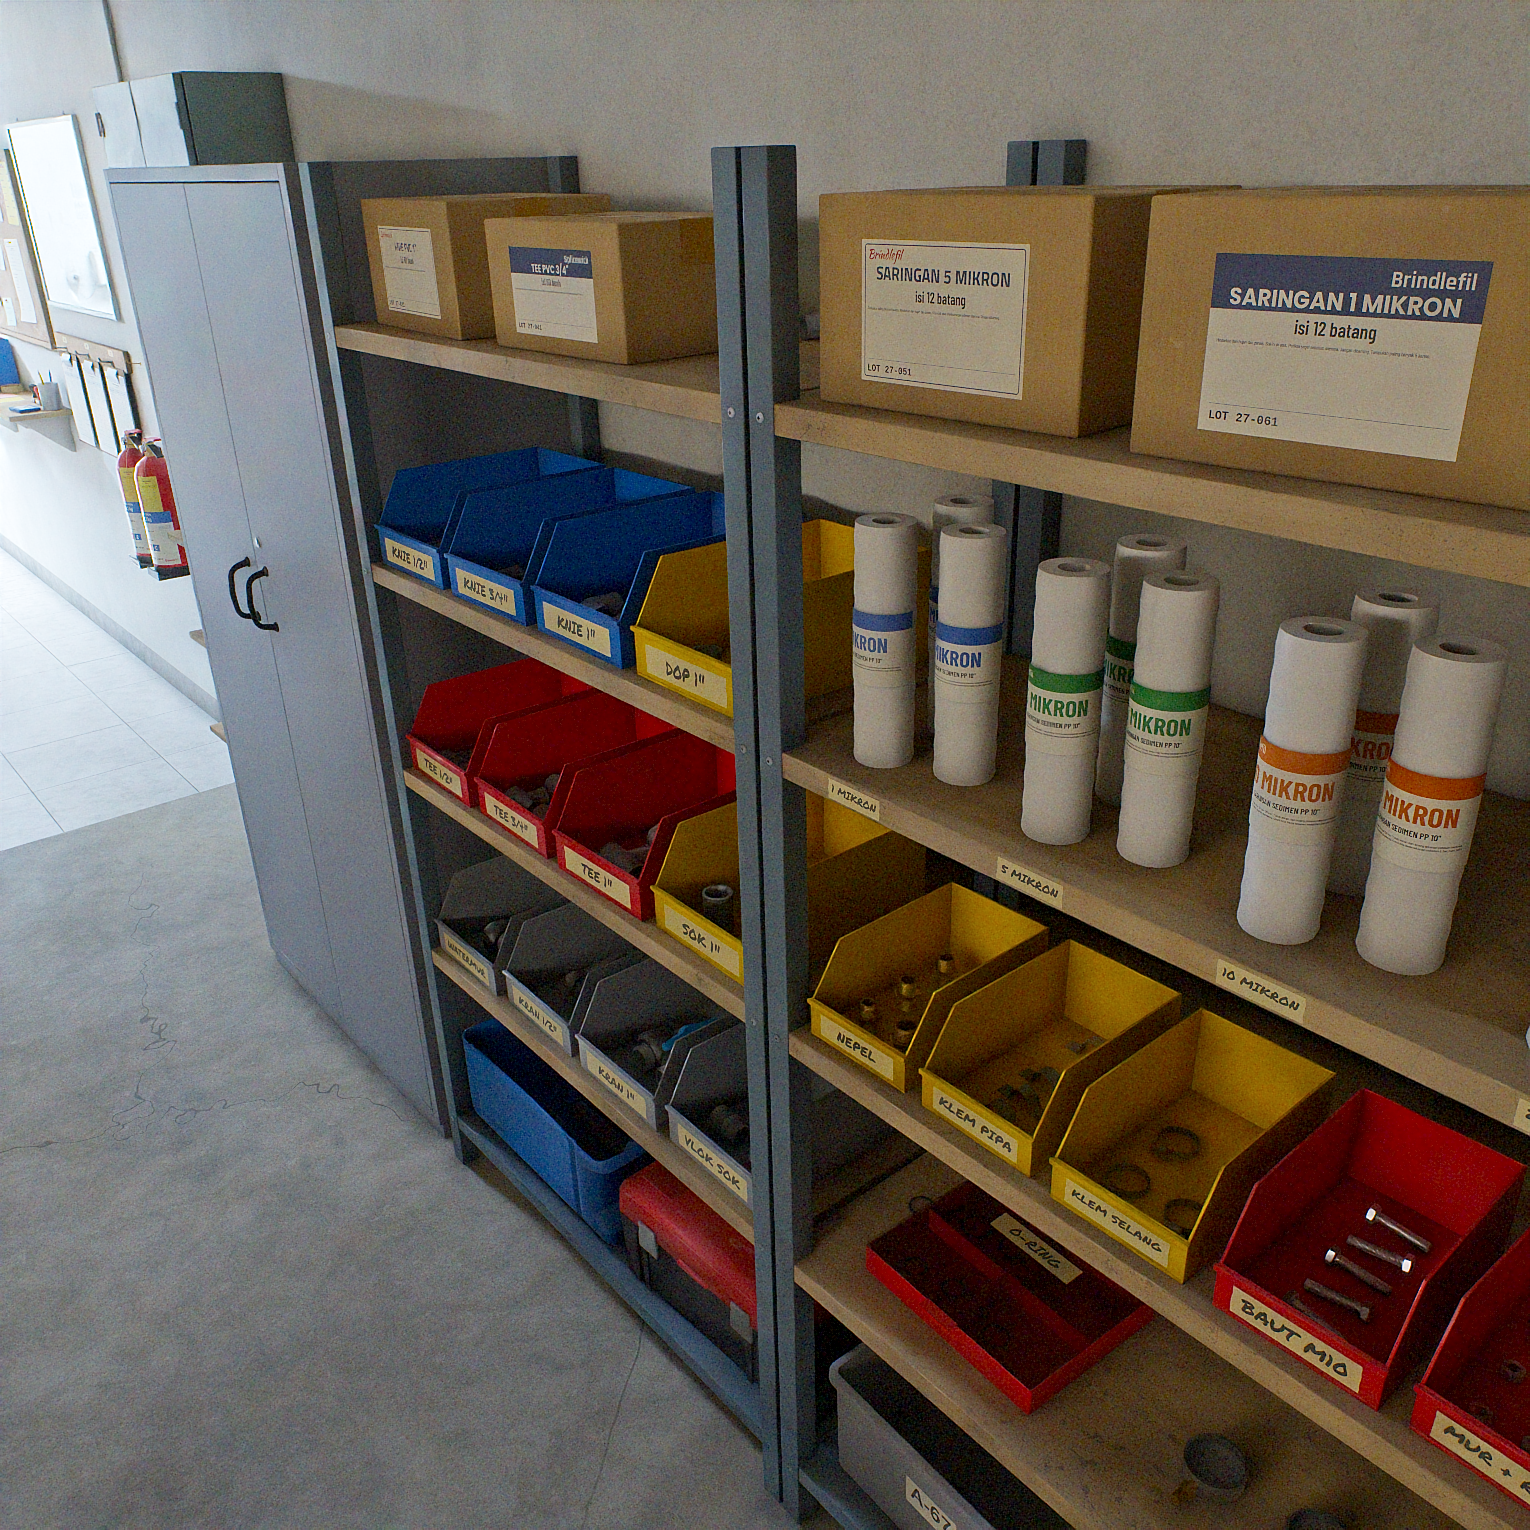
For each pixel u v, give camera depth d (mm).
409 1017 2595
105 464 4886
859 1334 1617
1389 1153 1260
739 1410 1948
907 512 1775
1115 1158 1333
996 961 1481
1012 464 1043
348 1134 2692
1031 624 1614
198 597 2878
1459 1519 1006
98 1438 2059
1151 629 1073
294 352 2078
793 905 1478
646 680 1594
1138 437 990
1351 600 1331
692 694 1529
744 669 1397
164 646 4992
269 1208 2506
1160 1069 1361
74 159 4095
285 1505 1948
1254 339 904
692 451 2103
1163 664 1075
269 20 2808
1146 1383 1517
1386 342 844
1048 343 1047
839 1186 1819
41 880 3693
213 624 2847
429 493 2106
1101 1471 1418
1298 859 1002
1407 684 933
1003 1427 1469
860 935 1543
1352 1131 1274
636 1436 2039
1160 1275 1198
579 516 1791
